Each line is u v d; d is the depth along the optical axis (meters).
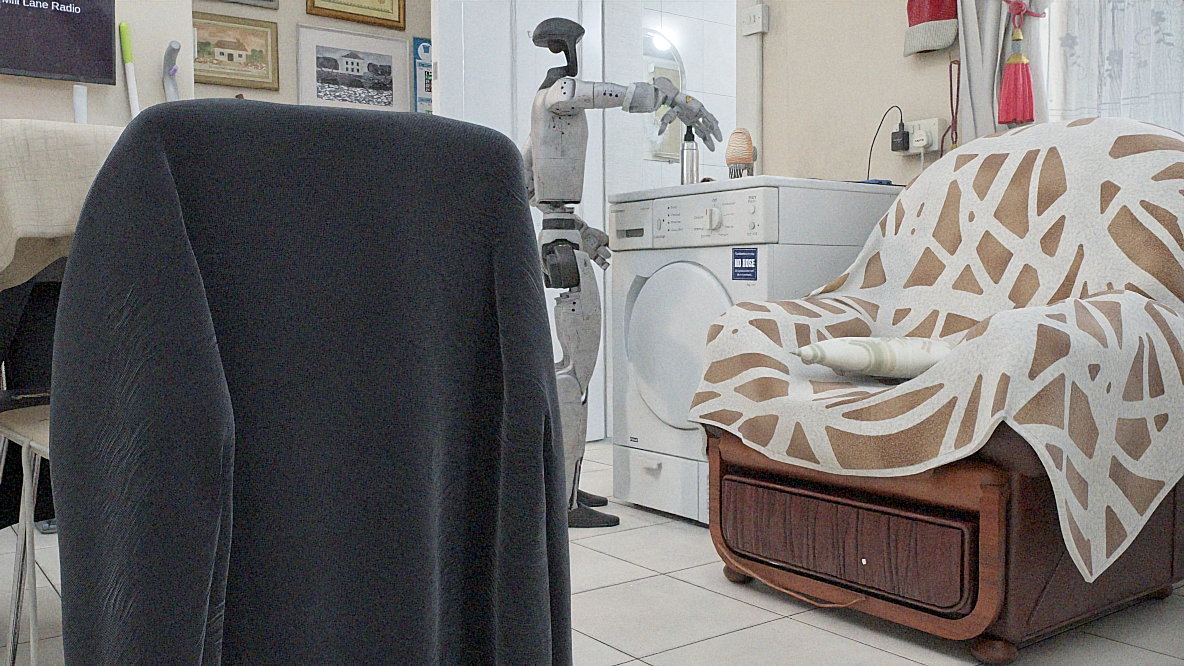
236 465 0.904
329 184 0.924
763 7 3.248
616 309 2.838
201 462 0.833
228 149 0.873
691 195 2.557
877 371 1.867
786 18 3.202
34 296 1.819
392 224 0.944
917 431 1.682
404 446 0.942
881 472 1.741
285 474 0.904
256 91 3.489
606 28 4.037
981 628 1.615
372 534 0.950
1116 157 2.006
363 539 0.950
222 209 0.876
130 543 0.821
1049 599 1.669
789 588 1.945
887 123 2.907
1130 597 1.832
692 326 2.555
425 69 3.856
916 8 2.754
